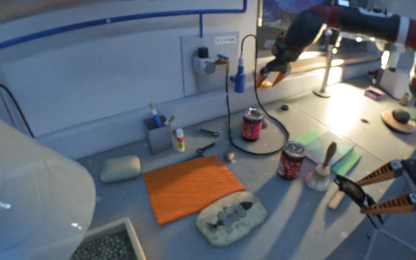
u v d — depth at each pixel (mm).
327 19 596
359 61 1501
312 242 438
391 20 461
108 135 712
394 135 800
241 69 828
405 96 1042
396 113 840
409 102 1120
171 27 697
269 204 544
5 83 486
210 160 694
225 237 448
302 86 1140
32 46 498
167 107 784
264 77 771
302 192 573
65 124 662
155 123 756
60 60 563
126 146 759
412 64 1441
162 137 706
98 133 688
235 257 421
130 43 655
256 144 770
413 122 898
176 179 618
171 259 416
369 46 1654
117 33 618
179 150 736
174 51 747
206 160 693
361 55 1472
